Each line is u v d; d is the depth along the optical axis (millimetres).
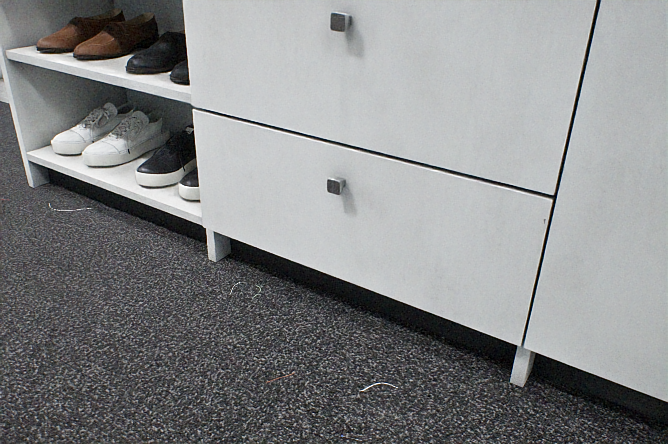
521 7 718
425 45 803
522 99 760
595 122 722
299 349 1029
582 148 742
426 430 875
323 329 1080
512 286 873
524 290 865
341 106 916
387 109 874
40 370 968
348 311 1130
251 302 1148
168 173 1360
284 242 1103
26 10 1437
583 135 735
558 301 841
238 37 976
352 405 916
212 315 1109
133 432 859
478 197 848
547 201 794
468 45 771
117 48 1376
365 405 916
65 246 1318
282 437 857
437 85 816
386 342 1051
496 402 929
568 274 817
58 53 1403
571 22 694
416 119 854
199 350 1020
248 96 1013
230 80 1022
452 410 912
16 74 1460
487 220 854
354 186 963
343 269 1047
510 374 986
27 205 1491
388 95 864
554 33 709
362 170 941
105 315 1101
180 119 1666
